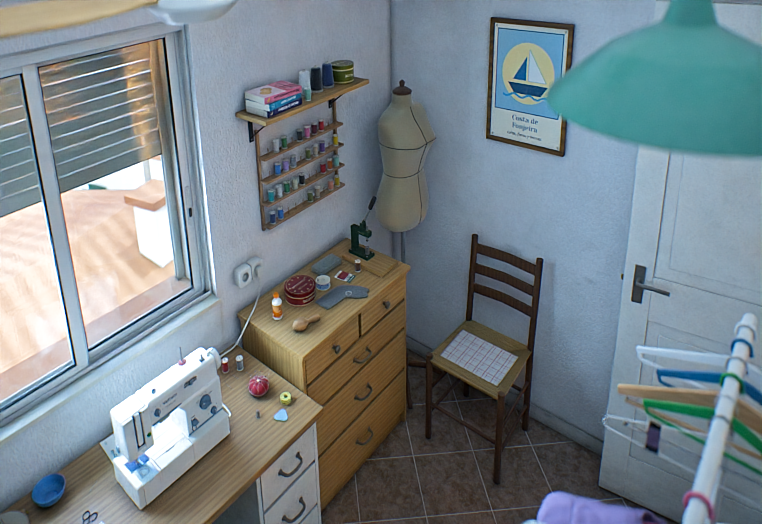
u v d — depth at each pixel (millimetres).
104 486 2005
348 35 2972
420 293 3538
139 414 1902
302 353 2388
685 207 2250
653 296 2401
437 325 3501
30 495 1985
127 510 1919
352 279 2838
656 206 2309
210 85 2360
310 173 2914
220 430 2135
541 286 2951
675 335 2393
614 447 2667
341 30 2925
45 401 2045
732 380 1092
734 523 2432
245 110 2497
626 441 2626
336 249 3096
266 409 2282
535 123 2762
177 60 2294
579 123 767
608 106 748
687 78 710
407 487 2824
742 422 1158
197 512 1901
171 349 2417
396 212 3004
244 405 2307
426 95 3177
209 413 2121
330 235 3117
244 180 2582
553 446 2988
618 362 2557
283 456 2174
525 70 2737
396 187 2998
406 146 2894
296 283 2727
